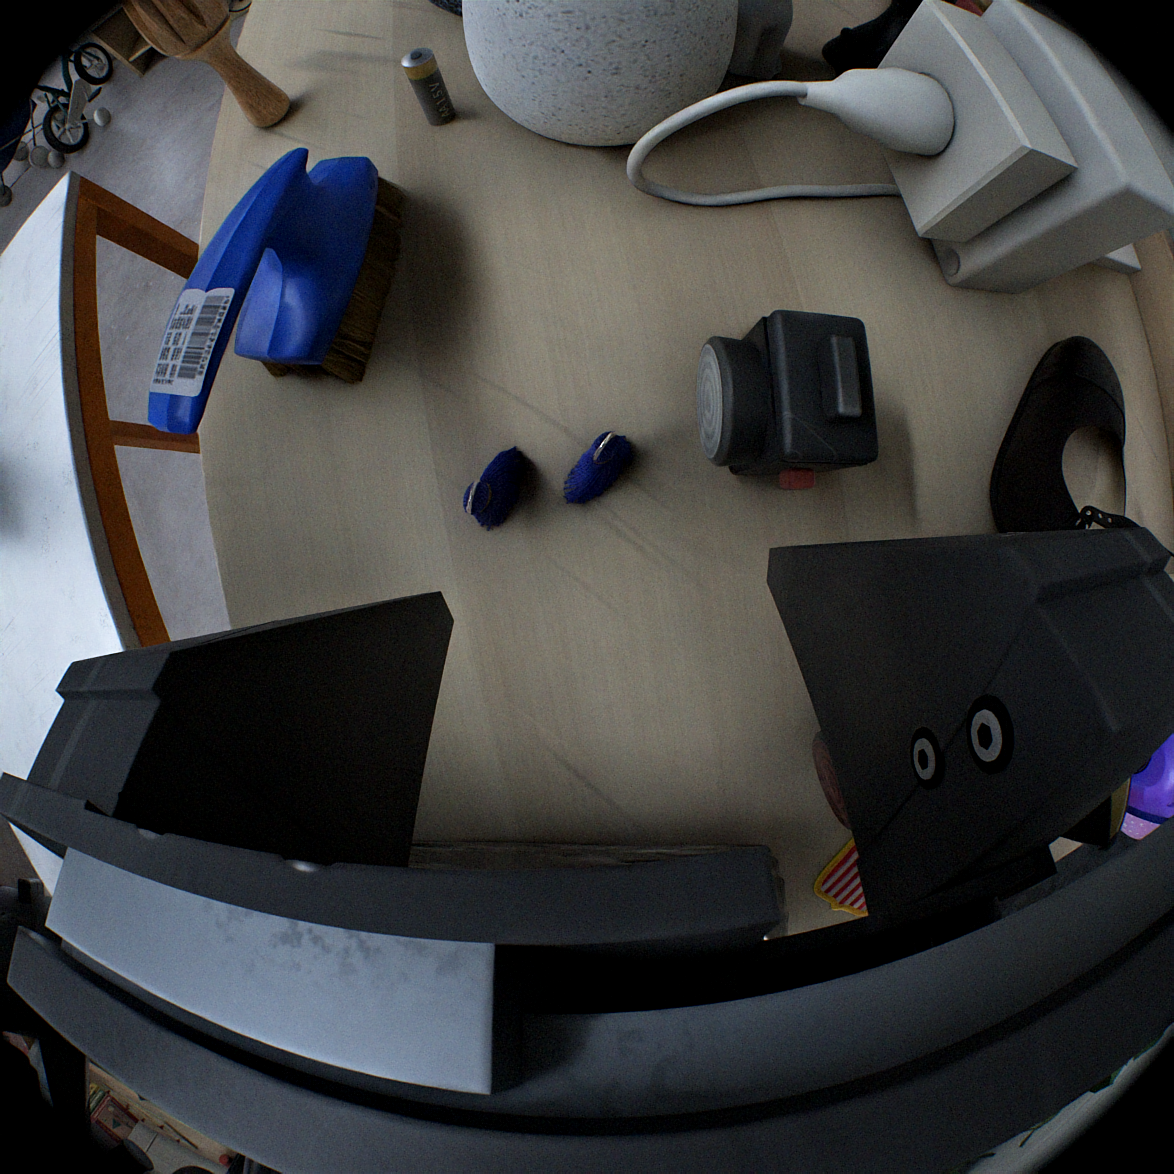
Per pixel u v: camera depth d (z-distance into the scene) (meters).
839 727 0.086
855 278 0.191
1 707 0.238
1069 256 0.125
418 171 0.188
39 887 0.097
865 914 0.232
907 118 0.103
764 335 0.142
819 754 0.192
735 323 0.196
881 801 0.067
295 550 0.213
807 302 0.194
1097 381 0.151
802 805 0.224
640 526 0.209
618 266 0.194
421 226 0.192
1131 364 0.185
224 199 0.188
